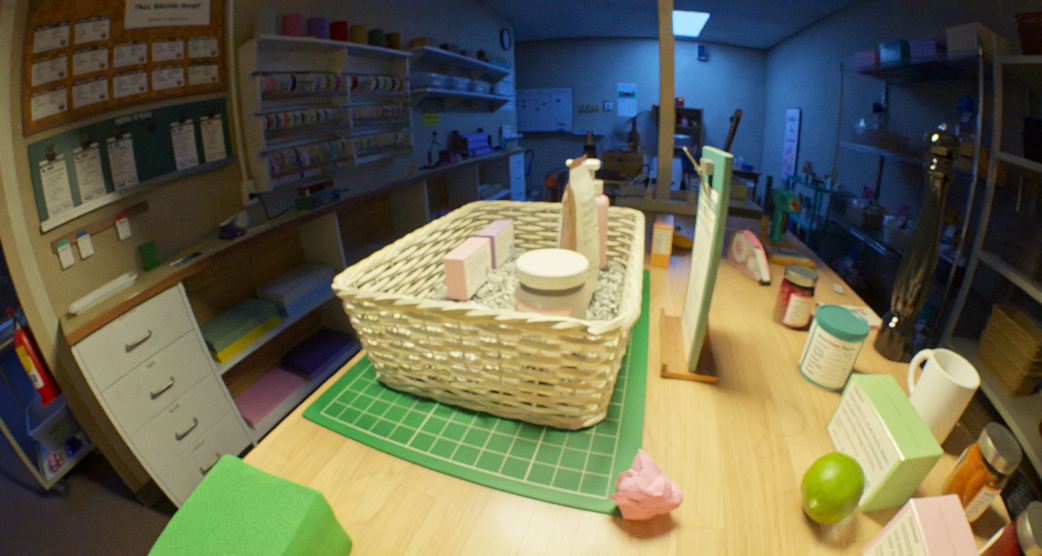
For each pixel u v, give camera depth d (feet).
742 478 0.922
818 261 2.528
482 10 10.922
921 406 0.806
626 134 10.961
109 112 2.248
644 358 1.527
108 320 2.144
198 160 3.720
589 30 14.889
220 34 3.384
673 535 0.797
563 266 1.164
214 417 3.518
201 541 0.492
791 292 1.590
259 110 4.158
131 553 2.160
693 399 1.281
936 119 3.589
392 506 0.923
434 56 8.237
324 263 5.948
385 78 6.781
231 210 4.467
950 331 2.772
